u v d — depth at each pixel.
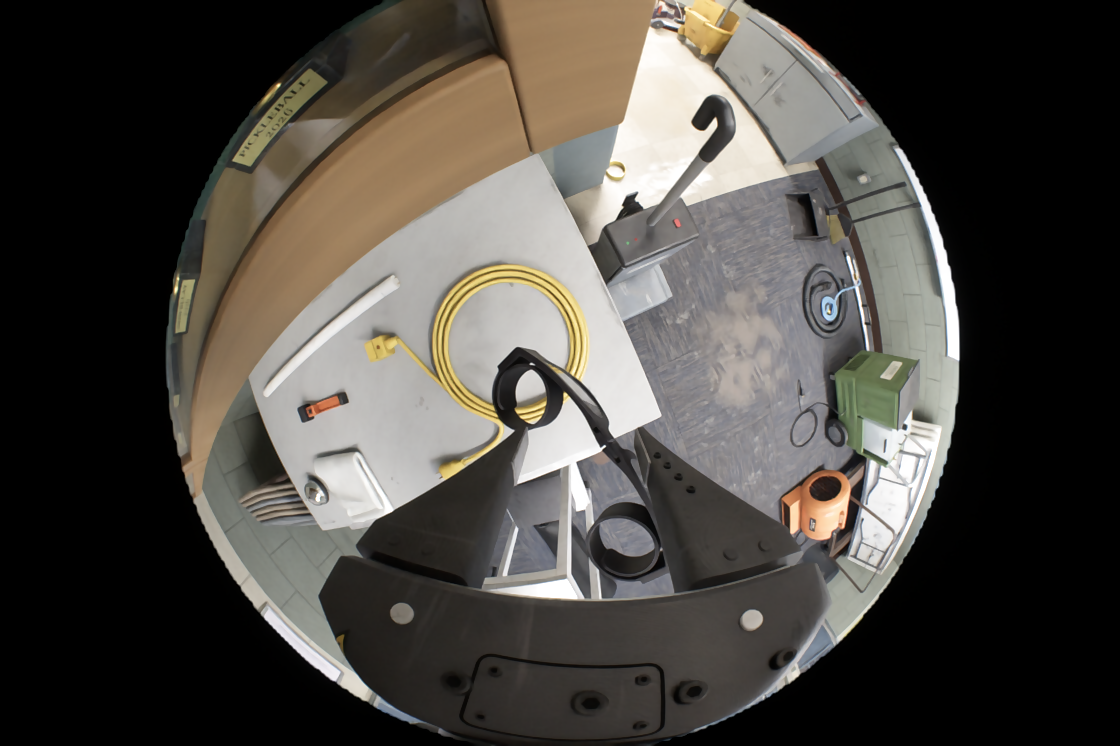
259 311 0.066
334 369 0.494
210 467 0.409
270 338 0.088
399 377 0.491
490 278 0.456
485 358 0.482
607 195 1.294
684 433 1.443
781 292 1.325
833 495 1.266
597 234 1.322
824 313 1.304
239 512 0.484
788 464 1.460
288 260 0.059
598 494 1.502
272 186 0.069
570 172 1.051
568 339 0.474
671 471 0.100
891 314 1.060
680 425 1.437
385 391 0.496
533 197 0.443
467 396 0.475
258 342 0.082
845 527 1.557
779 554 0.052
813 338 1.350
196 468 0.088
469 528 0.073
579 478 1.273
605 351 0.475
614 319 0.467
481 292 0.467
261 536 0.544
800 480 1.477
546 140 0.076
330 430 0.514
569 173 1.057
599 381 0.482
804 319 1.338
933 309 0.568
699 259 1.322
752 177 1.240
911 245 0.640
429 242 0.457
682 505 0.081
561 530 0.703
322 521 0.560
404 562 0.058
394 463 0.516
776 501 1.499
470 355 0.482
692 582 0.053
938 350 0.564
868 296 1.257
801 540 1.558
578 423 0.492
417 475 0.518
